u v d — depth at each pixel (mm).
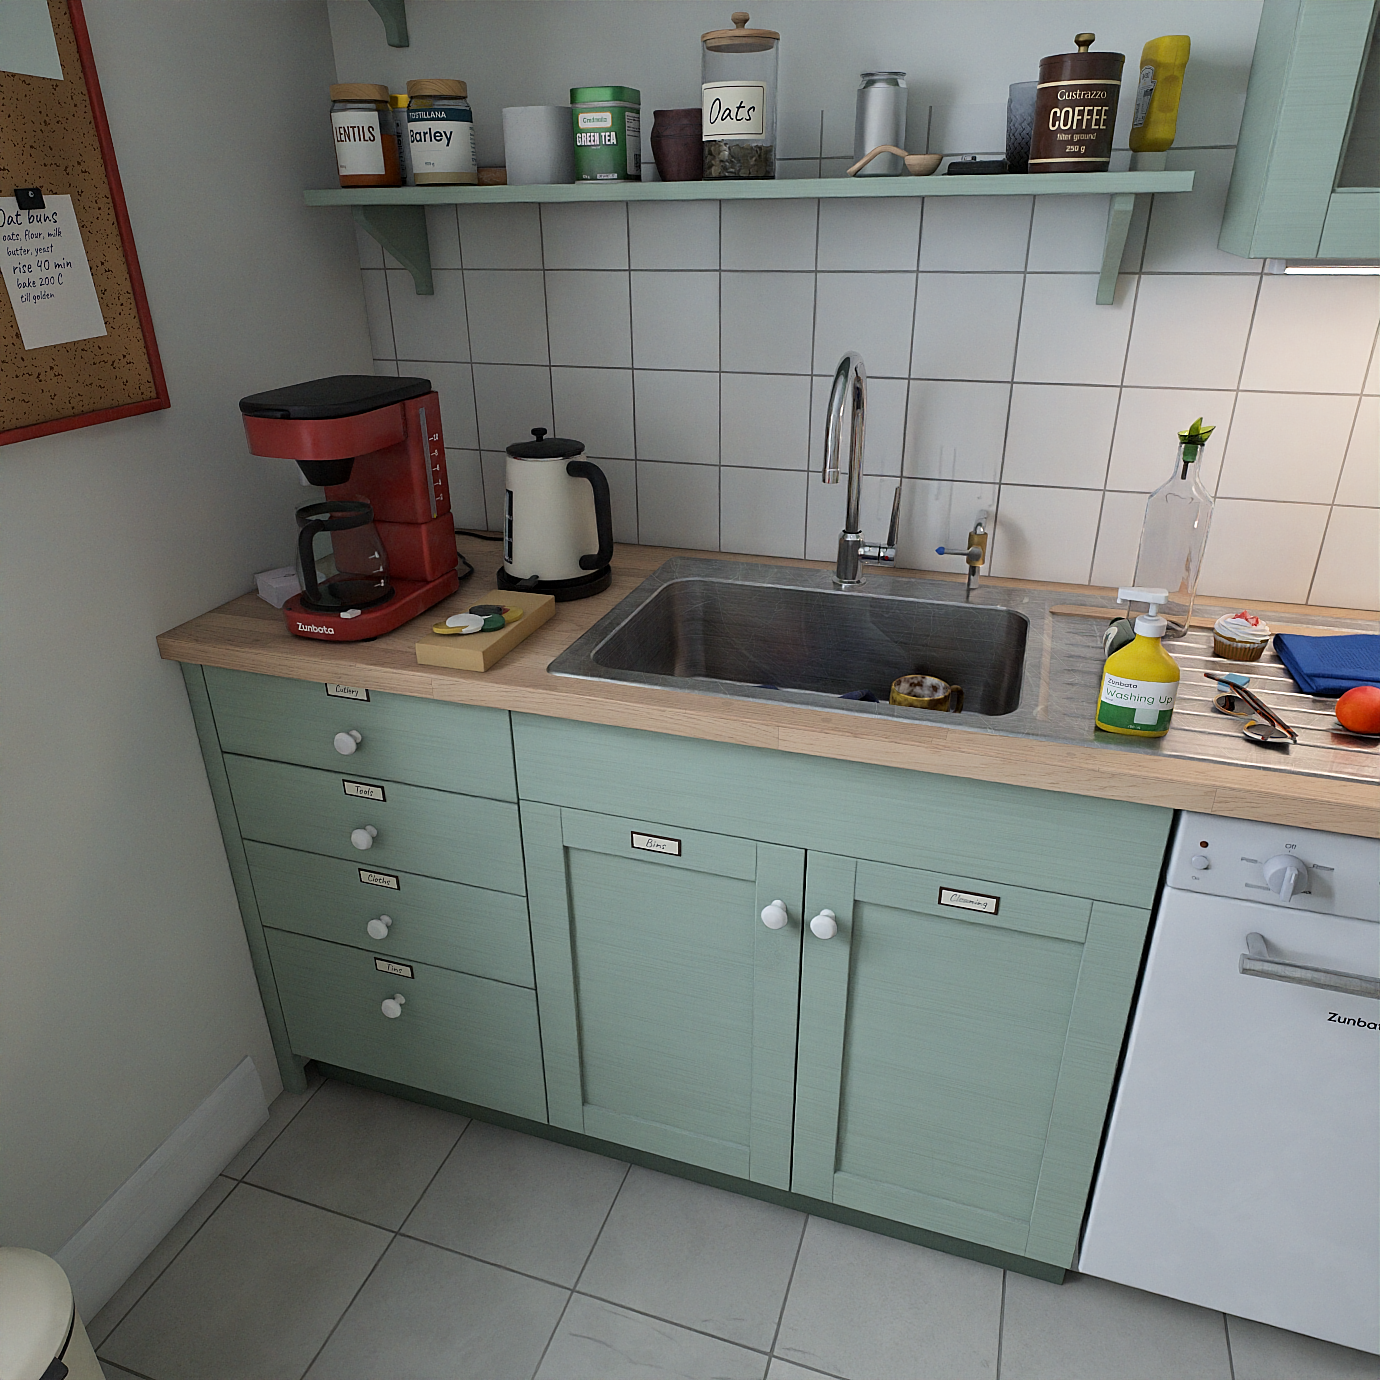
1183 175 1179
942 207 1450
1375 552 1451
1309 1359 1412
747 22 1442
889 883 1262
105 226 1283
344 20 1621
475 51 1576
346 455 1313
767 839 1294
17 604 1250
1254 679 1288
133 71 1307
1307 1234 1269
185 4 1369
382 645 1414
